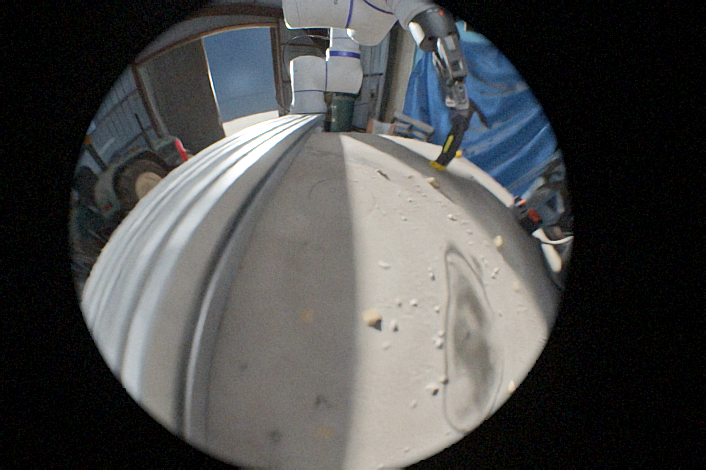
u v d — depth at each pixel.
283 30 1.141
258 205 0.091
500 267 0.057
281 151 0.120
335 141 0.239
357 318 0.054
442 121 1.154
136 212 0.052
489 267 0.060
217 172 0.071
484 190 0.167
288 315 0.055
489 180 0.247
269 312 0.056
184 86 1.275
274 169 0.117
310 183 0.127
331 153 0.187
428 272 0.067
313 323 0.053
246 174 0.071
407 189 0.126
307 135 0.235
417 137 1.690
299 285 0.066
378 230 0.089
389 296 0.060
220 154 0.104
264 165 0.091
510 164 0.507
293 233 0.088
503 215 0.112
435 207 0.109
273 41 1.420
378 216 0.098
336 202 0.108
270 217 0.097
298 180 0.132
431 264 0.070
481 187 0.174
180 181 0.075
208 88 1.767
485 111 0.501
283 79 2.528
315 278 0.068
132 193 0.520
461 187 0.151
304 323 0.053
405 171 0.158
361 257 0.076
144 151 0.646
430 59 0.581
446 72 0.057
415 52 0.722
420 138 1.653
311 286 0.065
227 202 0.058
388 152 0.211
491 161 0.775
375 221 0.095
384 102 1.978
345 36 0.180
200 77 1.367
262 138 0.127
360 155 0.186
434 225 0.093
